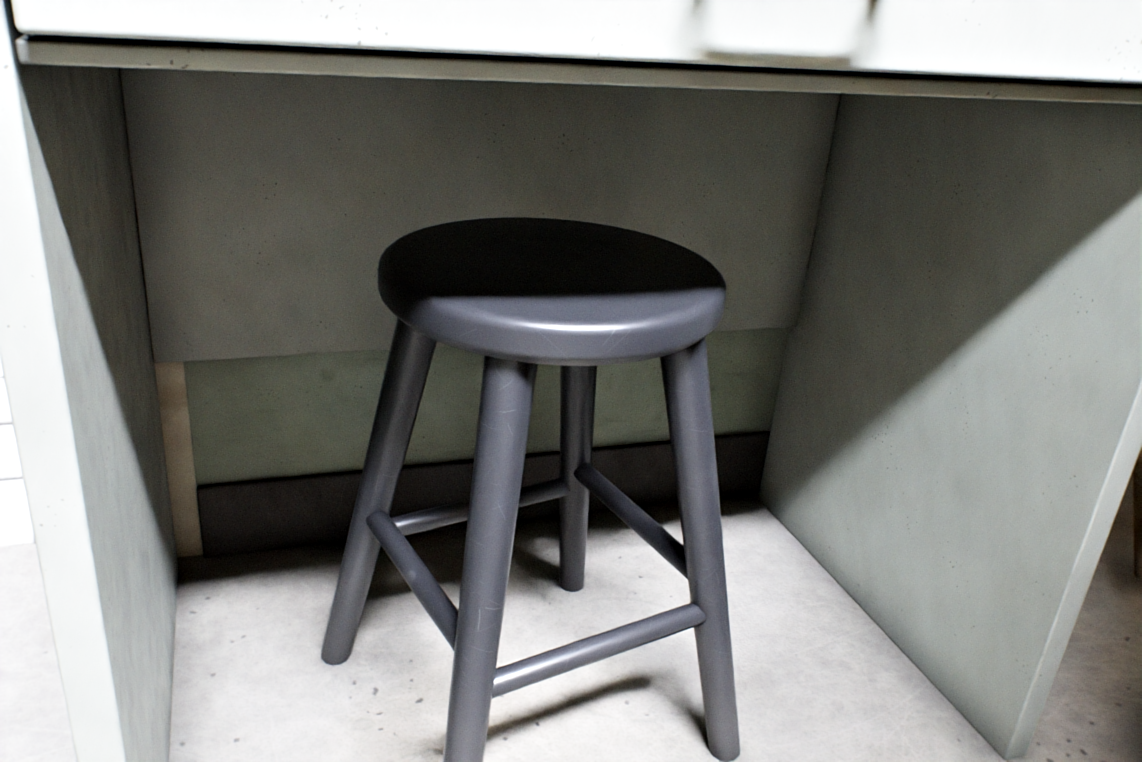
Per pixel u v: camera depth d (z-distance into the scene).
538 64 0.472
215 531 1.034
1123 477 0.746
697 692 0.915
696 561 0.762
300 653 0.921
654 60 0.473
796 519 1.169
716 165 1.013
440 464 1.094
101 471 0.546
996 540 0.856
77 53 0.407
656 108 0.964
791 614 1.036
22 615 0.940
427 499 1.105
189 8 0.397
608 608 1.021
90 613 0.508
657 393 1.157
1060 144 0.760
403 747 0.825
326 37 0.419
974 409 0.870
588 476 0.914
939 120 0.887
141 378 0.795
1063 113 0.755
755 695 0.917
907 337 0.951
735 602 1.048
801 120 1.023
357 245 0.924
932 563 0.939
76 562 0.494
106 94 0.698
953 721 0.906
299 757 0.806
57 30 0.386
